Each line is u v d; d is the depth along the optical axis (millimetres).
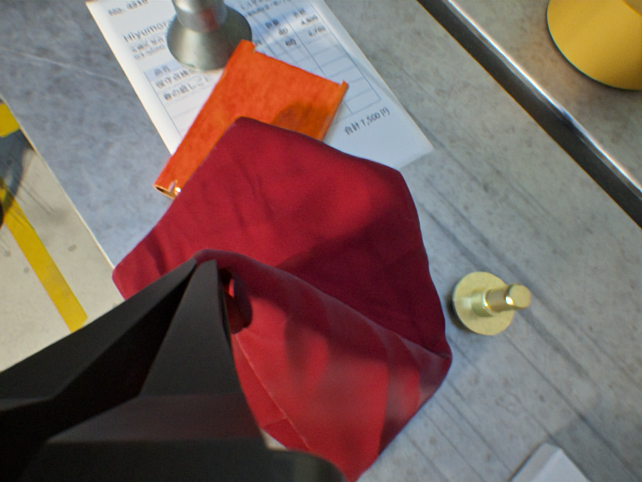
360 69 248
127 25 242
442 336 194
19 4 240
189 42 223
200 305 79
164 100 228
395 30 260
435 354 172
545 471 174
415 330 199
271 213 192
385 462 183
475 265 216
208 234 198
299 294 125
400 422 166
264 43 247
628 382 205
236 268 106
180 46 227
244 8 253
